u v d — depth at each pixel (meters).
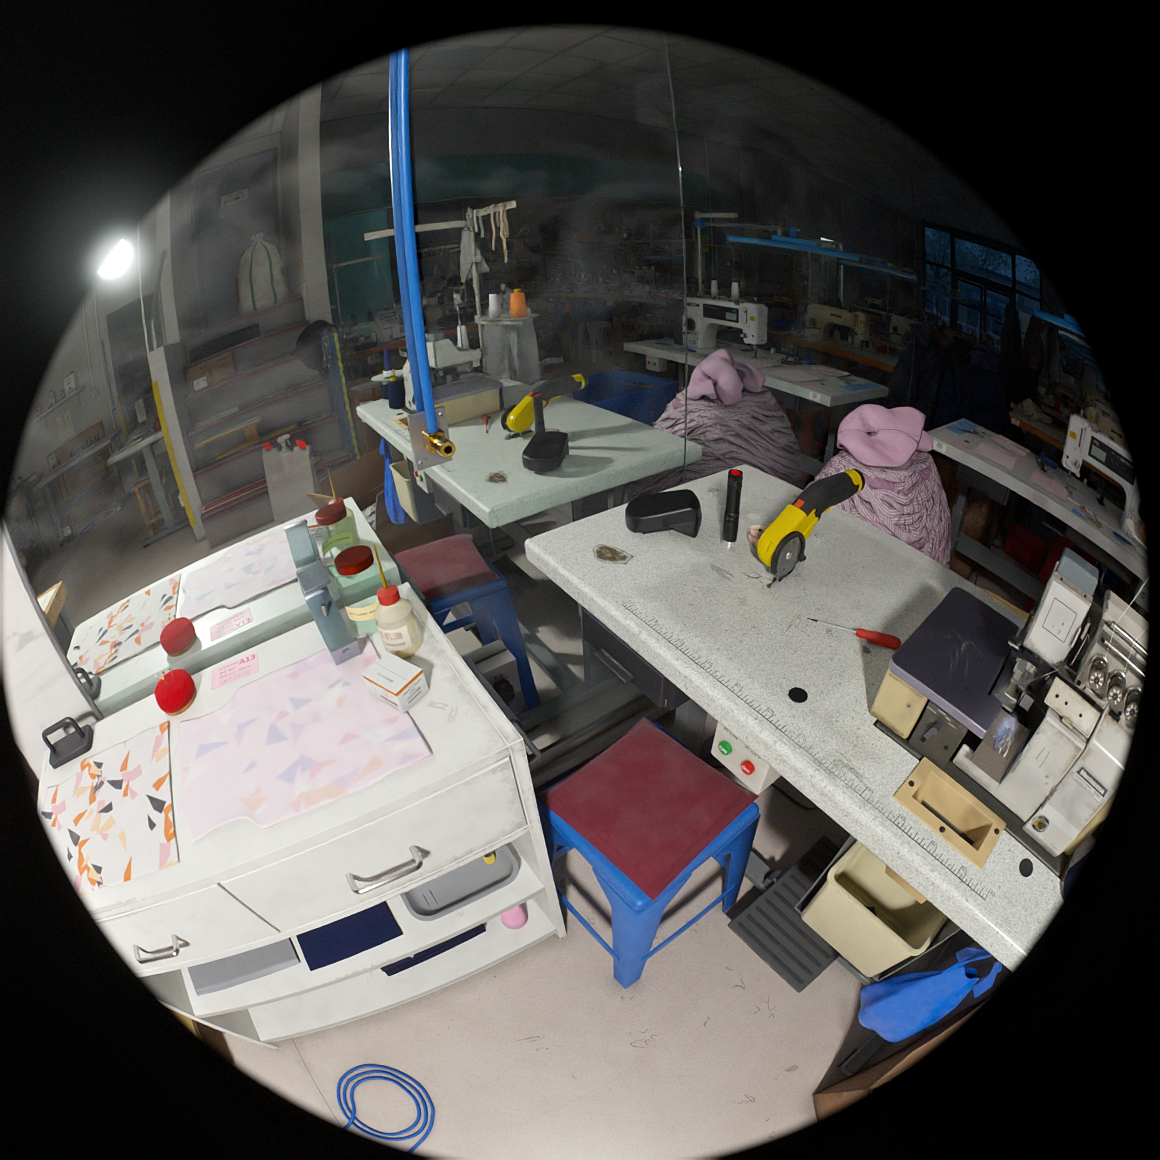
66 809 0.413
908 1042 0.603
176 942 0.388
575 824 0.766
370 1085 0.649
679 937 0.985
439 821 0.564
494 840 0.645
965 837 0.409
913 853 0.379
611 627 0.731
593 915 1.051
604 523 0.906
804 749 0.504
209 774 0.513
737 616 0.687
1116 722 0.252
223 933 0.446
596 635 0.786
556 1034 0.804
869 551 0.801
